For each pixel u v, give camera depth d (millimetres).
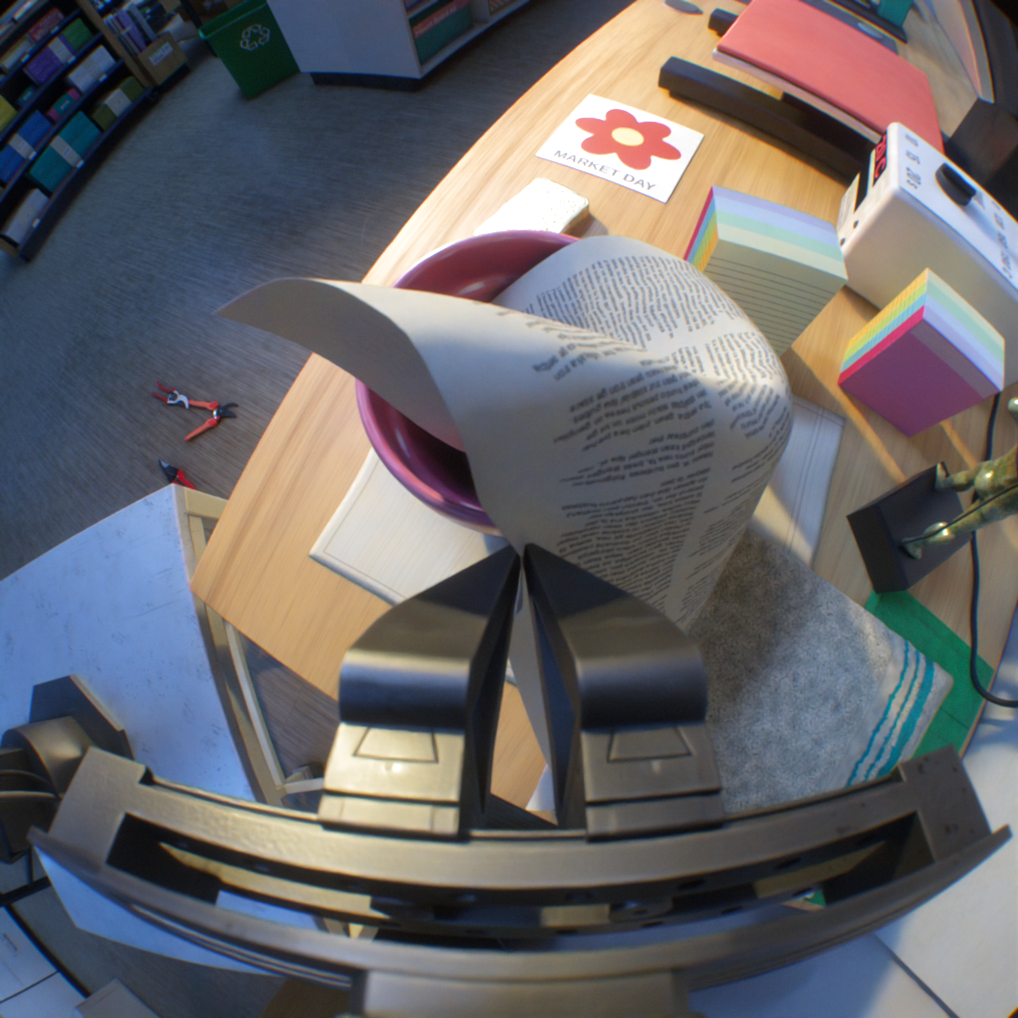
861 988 193
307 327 133
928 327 207
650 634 78
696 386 118
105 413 1399
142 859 52
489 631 90
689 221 346
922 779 52
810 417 316
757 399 141
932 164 203
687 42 386
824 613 267
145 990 1069
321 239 1404
